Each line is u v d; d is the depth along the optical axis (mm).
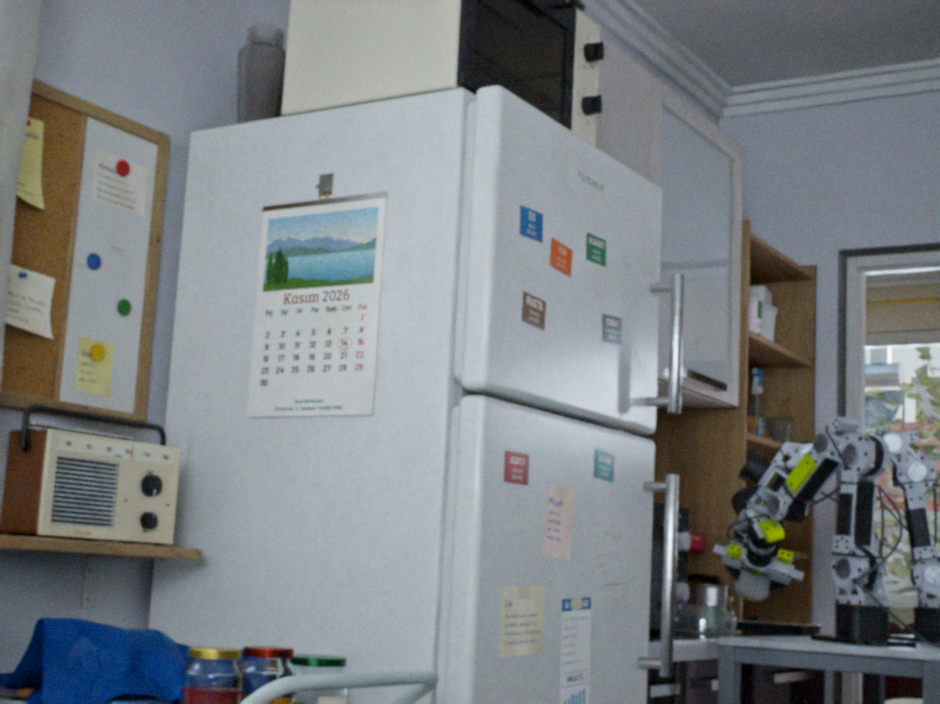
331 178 2205
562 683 2155
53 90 2162
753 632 3423
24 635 2091
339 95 2264
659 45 4102
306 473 2136
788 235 4418
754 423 4098
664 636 2368
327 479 2113
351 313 2135
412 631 1991
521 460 2071
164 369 2368
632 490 2398
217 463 2232
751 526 3029
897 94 4287
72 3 2222
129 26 2328
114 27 2299
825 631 4154
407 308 2087
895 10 3864
